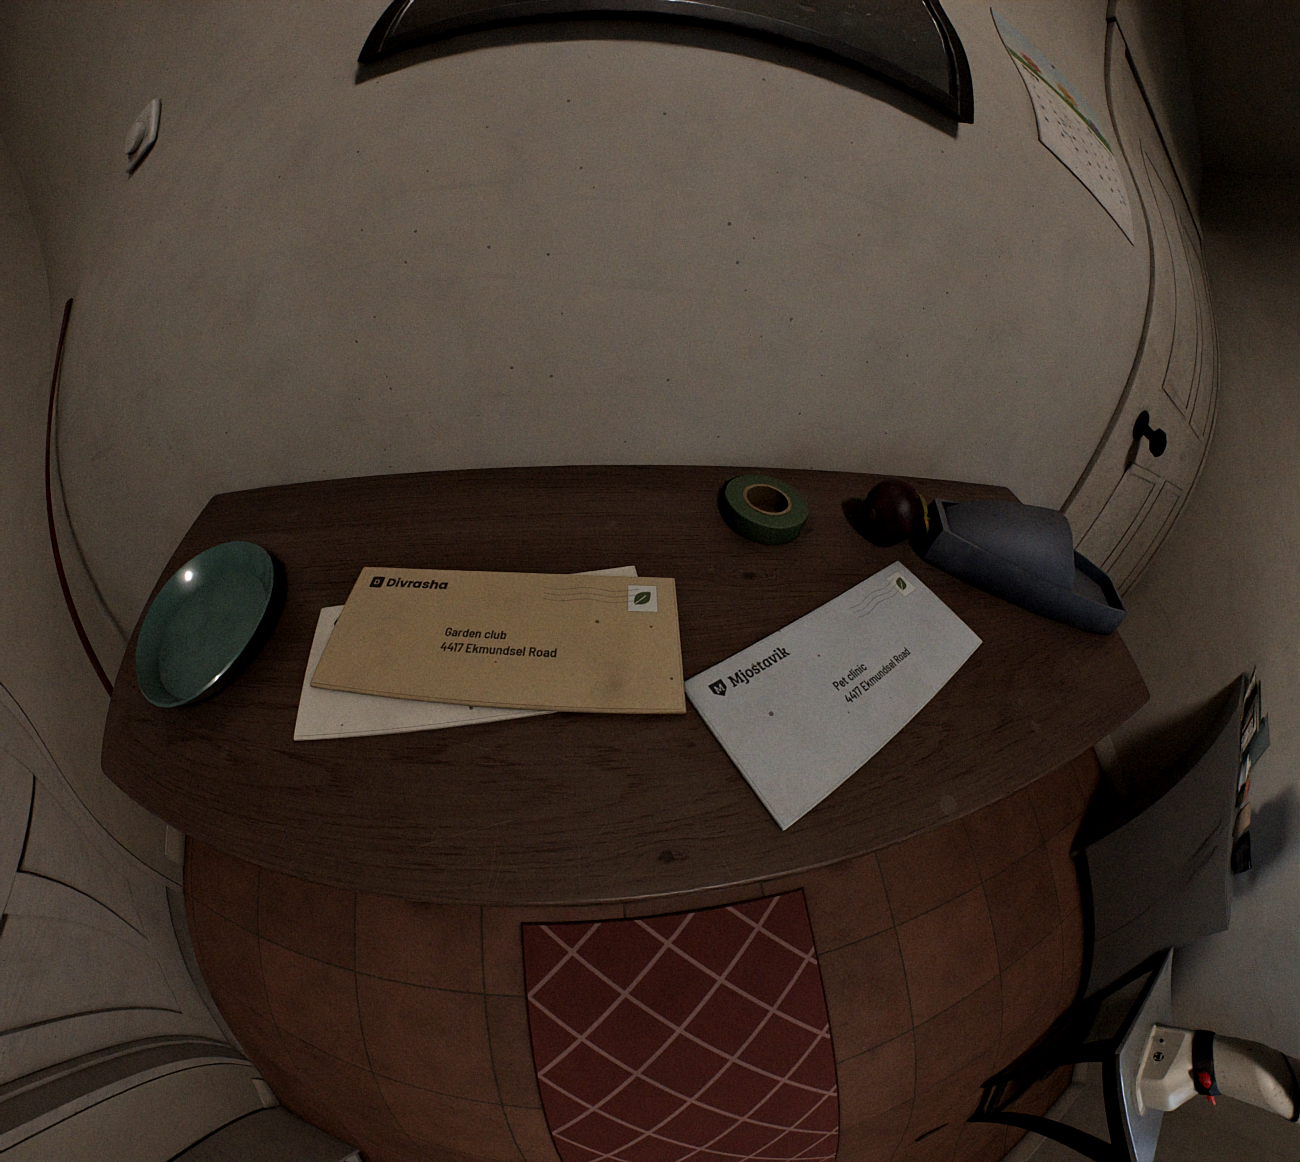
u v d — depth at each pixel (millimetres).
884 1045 488
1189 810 267
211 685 189
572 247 283
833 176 247
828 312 338
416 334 311
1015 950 584
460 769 211
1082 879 657
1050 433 448
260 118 91
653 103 204
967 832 860
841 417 421
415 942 637
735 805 211
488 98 182
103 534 331
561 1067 486
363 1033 429
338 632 251
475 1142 227
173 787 151
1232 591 365
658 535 352
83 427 189
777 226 281
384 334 304
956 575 346
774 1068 489
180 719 185
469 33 124
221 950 394
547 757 222
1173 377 329
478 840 186
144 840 383
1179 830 278
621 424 405
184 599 246
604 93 194
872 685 263
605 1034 555
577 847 190
